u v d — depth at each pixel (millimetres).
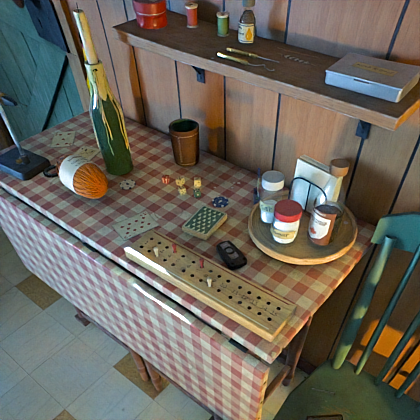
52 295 1688
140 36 731
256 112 851
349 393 914
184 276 713
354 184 812
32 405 1373
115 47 994
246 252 786
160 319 784
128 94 1079
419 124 656
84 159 856
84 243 836
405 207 772
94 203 886
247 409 802
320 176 740
